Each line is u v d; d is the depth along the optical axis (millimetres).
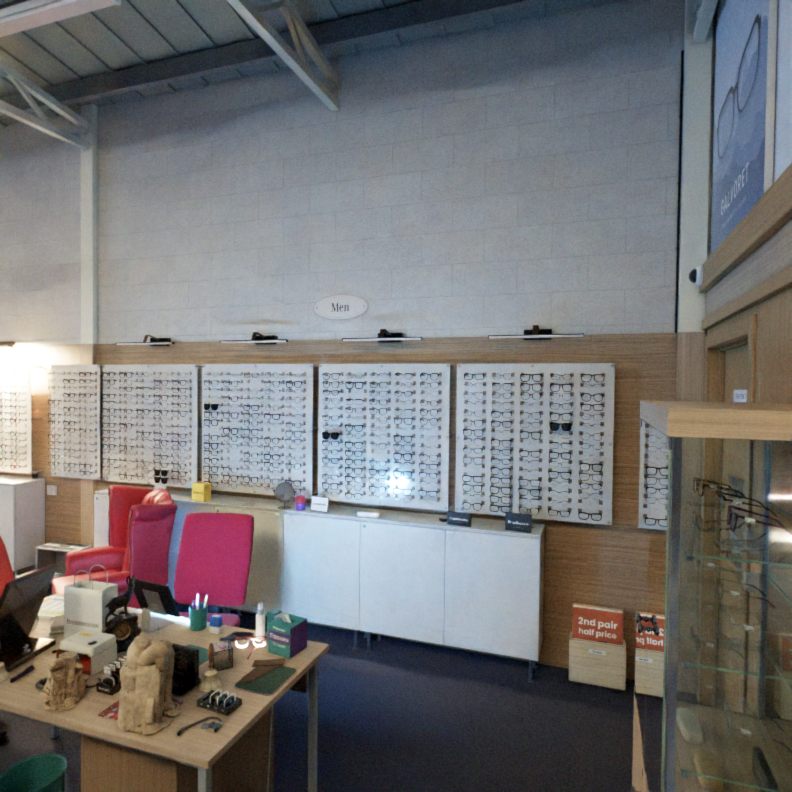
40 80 4617
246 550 3486
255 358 4423
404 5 3613
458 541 3584
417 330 3985
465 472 3868
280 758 2750
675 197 3414
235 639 2348
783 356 1960
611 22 3518
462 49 3840
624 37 3494
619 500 3536
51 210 5155
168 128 4690
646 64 3455
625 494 3523
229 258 4509
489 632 3527
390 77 4019
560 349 3640
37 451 5246
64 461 5132
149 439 4643
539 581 3418
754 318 2296
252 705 1936
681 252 3360
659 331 3457
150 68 4312
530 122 3696
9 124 5315
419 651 3875
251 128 4418
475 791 2541
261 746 2314
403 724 3038
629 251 3507
